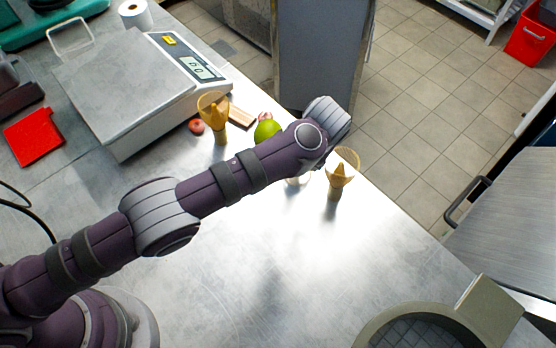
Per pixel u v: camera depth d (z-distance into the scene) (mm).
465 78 2067
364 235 611
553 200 743
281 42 1488
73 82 691
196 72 739
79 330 378
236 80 808
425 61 2143
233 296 559
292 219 628
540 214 731
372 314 542
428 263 583
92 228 285
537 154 901
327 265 584
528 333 521
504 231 747
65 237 612
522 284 619
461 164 1747
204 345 521
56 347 342
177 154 703
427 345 517
